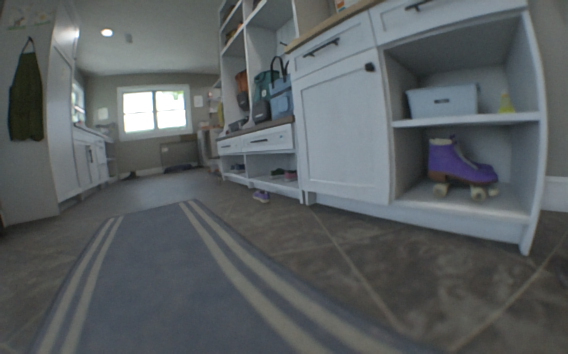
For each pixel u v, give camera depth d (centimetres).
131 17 173.6
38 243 49.9
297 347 23.3
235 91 199.1
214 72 446.6
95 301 28.4
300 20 91.3
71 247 52.3
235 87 198.7
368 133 61.0
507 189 44.3
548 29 24.2
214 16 228.1
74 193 129.6
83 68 235.9
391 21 44.7
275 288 38.6
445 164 50.4
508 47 32.2
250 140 130.7
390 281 35.2
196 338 24.7
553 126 32.5
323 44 63.7
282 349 23.1
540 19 25.2
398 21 43.0
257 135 120.1
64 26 92.5
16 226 65.5
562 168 31.1
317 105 77.1
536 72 19.7
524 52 22.8
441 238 45.7
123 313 27.2
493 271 26.3
